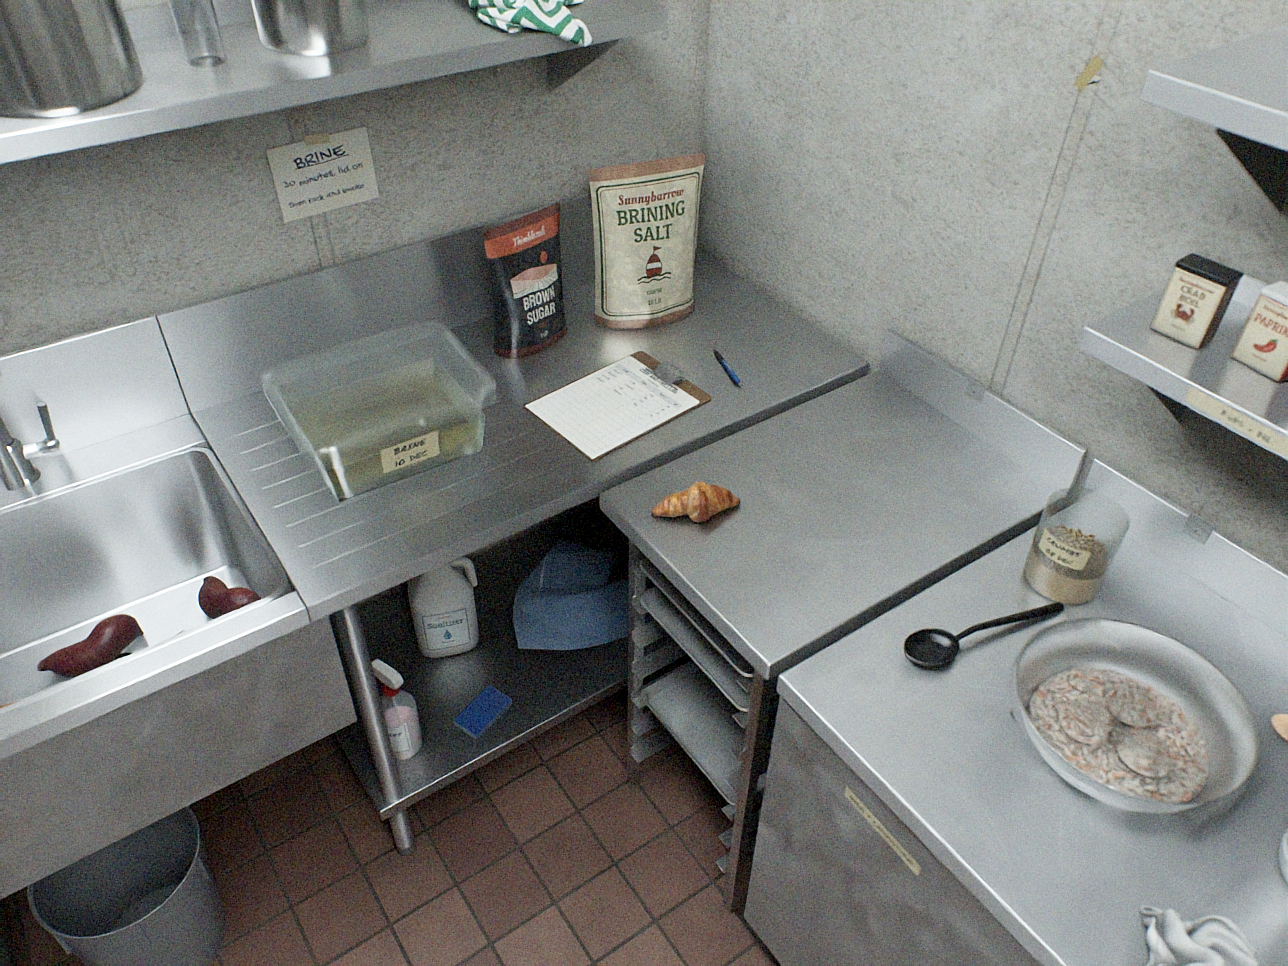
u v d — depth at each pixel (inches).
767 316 91.03
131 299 72.50
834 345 87.59
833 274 86.11
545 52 67.08
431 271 84.54
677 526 70.20
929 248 76.26
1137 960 48.39
